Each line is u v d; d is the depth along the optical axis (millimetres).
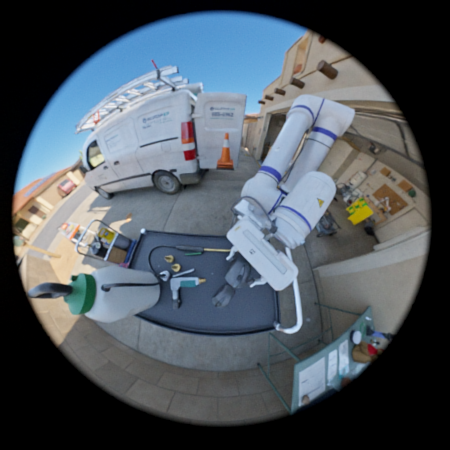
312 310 625
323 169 3537
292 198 160
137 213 1569
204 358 387
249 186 302
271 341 488
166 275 290
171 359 325
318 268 869
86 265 711
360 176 1608
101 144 694
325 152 231
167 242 416
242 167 2963
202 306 261
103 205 1738
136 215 1535
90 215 1465
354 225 1548
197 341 516
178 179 1640
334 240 1267
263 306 258
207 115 815
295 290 226
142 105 532
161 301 252
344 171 2549
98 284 87
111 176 1243
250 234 206
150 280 253
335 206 2064
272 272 163
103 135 608
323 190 120
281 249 1226
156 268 333
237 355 417
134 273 208
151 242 407
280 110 1414
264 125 2381
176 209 1654
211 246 418
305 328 499
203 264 366
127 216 1499
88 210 1596
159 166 1297
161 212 1601
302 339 416
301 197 144
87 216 1432
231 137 1077
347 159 2005
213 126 948
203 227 1437
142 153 1041
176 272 335
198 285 311
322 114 138
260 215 784
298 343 396
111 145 783
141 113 603
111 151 855
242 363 347
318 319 521
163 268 338
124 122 609
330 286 607
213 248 413
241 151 4635
